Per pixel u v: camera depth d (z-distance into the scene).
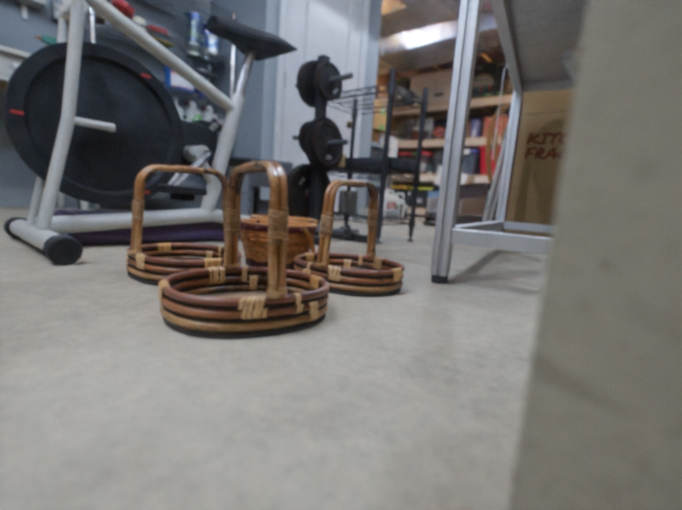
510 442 0.307
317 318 0.556
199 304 0.467
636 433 0.157
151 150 1.123
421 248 1.655
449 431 0.315
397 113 6.345
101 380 0.354
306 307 0.522
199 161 1.157
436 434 0.309
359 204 3.562
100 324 0.491
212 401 0.332
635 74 0.149
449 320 0.626
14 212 1.851
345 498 0.236
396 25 4.205
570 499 0.174
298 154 2.899
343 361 0.435
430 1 3.359
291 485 0.243
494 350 0.506
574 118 0.164
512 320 0.654
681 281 0.145
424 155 6.401
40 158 0.923
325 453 0.276
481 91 5.440
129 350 0.421
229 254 0.644
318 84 1.539
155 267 0.693
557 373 0.174
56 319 0.497
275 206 0.475
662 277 0.148
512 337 0.565
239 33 1.245
